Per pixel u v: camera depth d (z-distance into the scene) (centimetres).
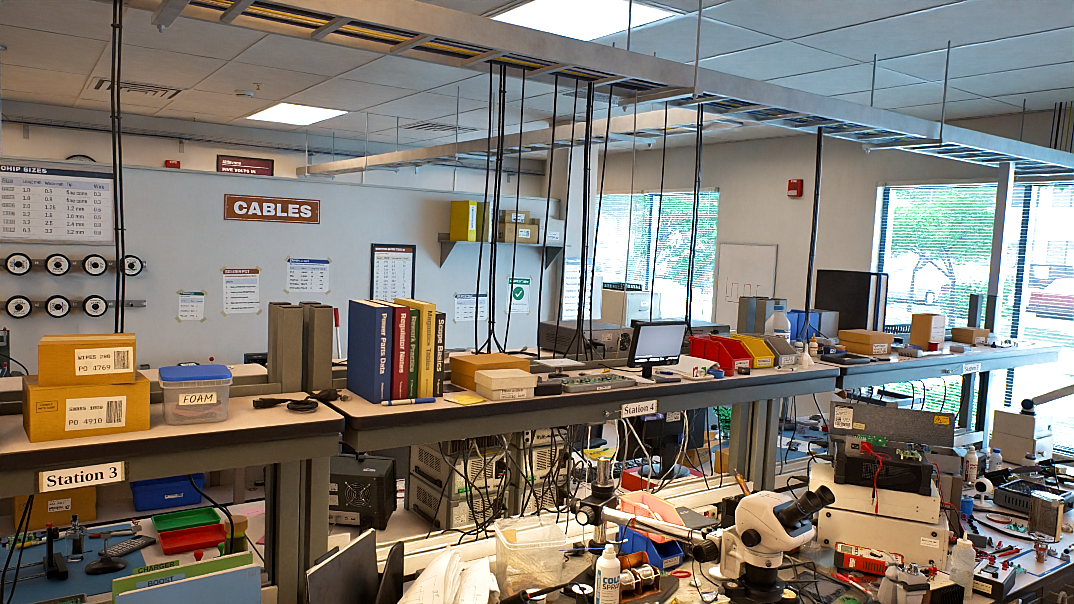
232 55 424.2
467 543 226.9
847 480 254.6
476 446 252.8
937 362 309.1
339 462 260.8
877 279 360.5
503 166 905.6
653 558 236.3
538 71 237.7
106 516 414.5
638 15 313.2
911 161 551.1
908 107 484.9
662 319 316.6
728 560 192.0
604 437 703.6
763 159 659.8
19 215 409.7
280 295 492.5
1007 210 402.6
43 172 413.9
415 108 579.7
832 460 269.2
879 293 362.2
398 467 405.1
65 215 421.5
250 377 197.9
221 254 469.8
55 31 387.1
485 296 579.6
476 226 557.4
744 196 677.3
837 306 370.3
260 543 241.3
